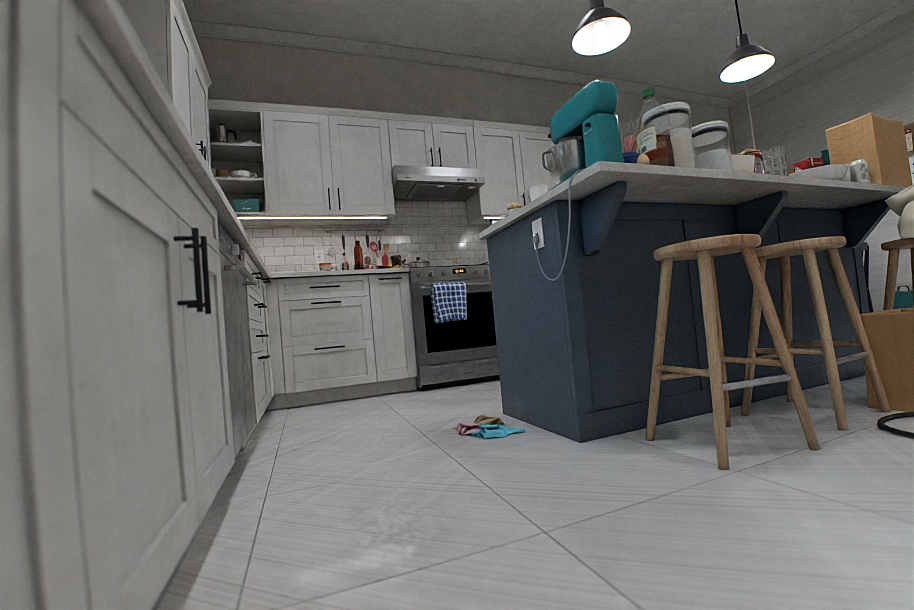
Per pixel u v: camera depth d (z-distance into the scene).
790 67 4.595
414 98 3.883
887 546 0.703
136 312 0.621
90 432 0.445
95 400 0.463
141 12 1.855
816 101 4.432
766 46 4.217
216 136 3.079
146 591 0.544
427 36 3.698
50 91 0.409
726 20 3.777
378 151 3.400
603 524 0.903
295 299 2.838
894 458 1.063
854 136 1.954
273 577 0.808
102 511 0.454
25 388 0.348
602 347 1.565
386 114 3.417
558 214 1.530
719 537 0.802
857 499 0.879
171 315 0.772
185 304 0.809
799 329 1.965
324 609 0.698
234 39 3.366
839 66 4.197
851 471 1.020
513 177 3.816
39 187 0.384
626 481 1.121
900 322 1.451
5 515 0.316
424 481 1.264
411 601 0.702
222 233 1.350
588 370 1.529
